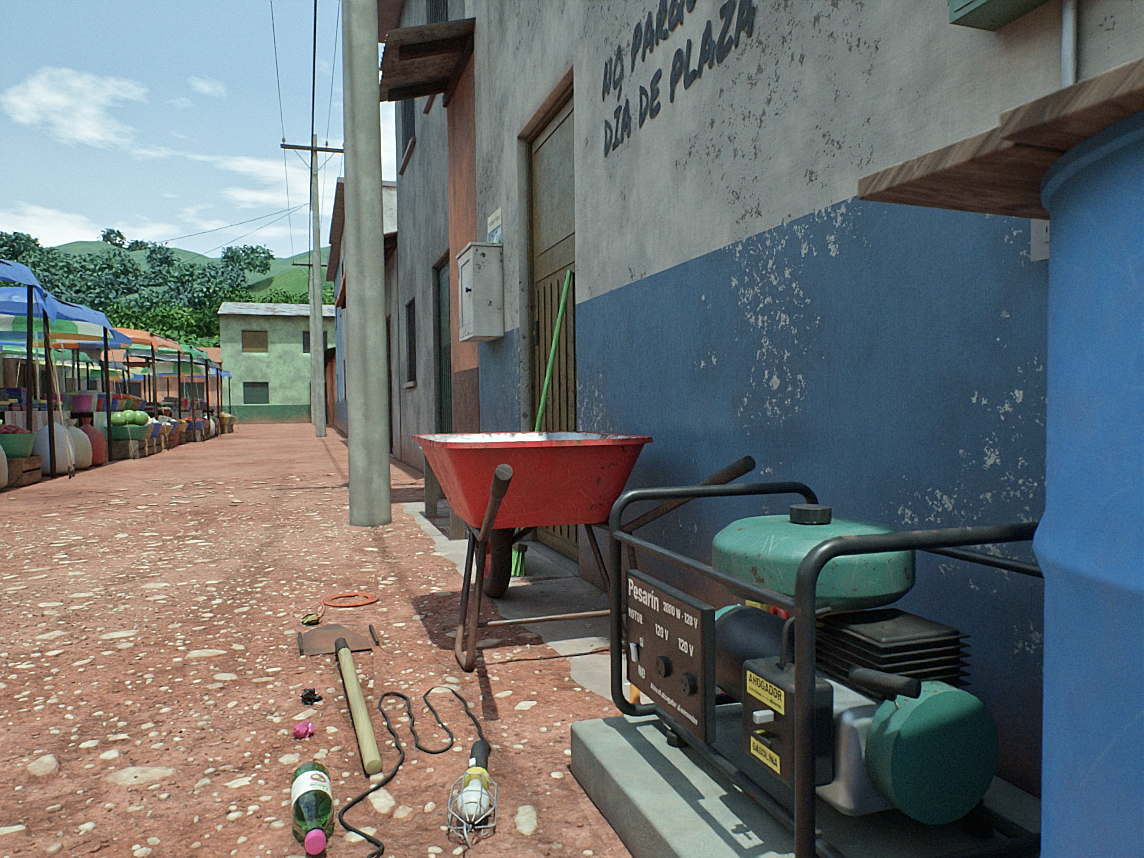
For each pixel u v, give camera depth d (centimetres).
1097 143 50.2
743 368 198.9
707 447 218.0
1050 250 60.3
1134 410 48.0
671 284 236.2
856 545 90.2
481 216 482.8
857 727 101.2
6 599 297.6
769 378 188.0
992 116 125.8
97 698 193.7
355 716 171.1
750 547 115.0
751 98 192.3
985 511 128.9
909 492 145.3
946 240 135.4
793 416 179.3
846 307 160.6
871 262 153.2
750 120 192.9
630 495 144.4
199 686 200.8
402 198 977.2
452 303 583.8
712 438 215.2
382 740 167.5
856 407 158.7
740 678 130.7
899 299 146.3
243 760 158.6
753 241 192.7
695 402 223.7
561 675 207.0
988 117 126.5
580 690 195.9
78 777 152.6
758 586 98.5
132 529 469.3
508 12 411.6
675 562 119.3
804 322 174.2
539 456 213.5
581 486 221.4
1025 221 120.5
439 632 247.4
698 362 221.2
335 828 132.1
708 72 212.1
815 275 170.0
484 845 126.2
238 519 509.0
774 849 106.4
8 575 340.5
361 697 180.6
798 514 121.6
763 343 190.0
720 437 211.1
